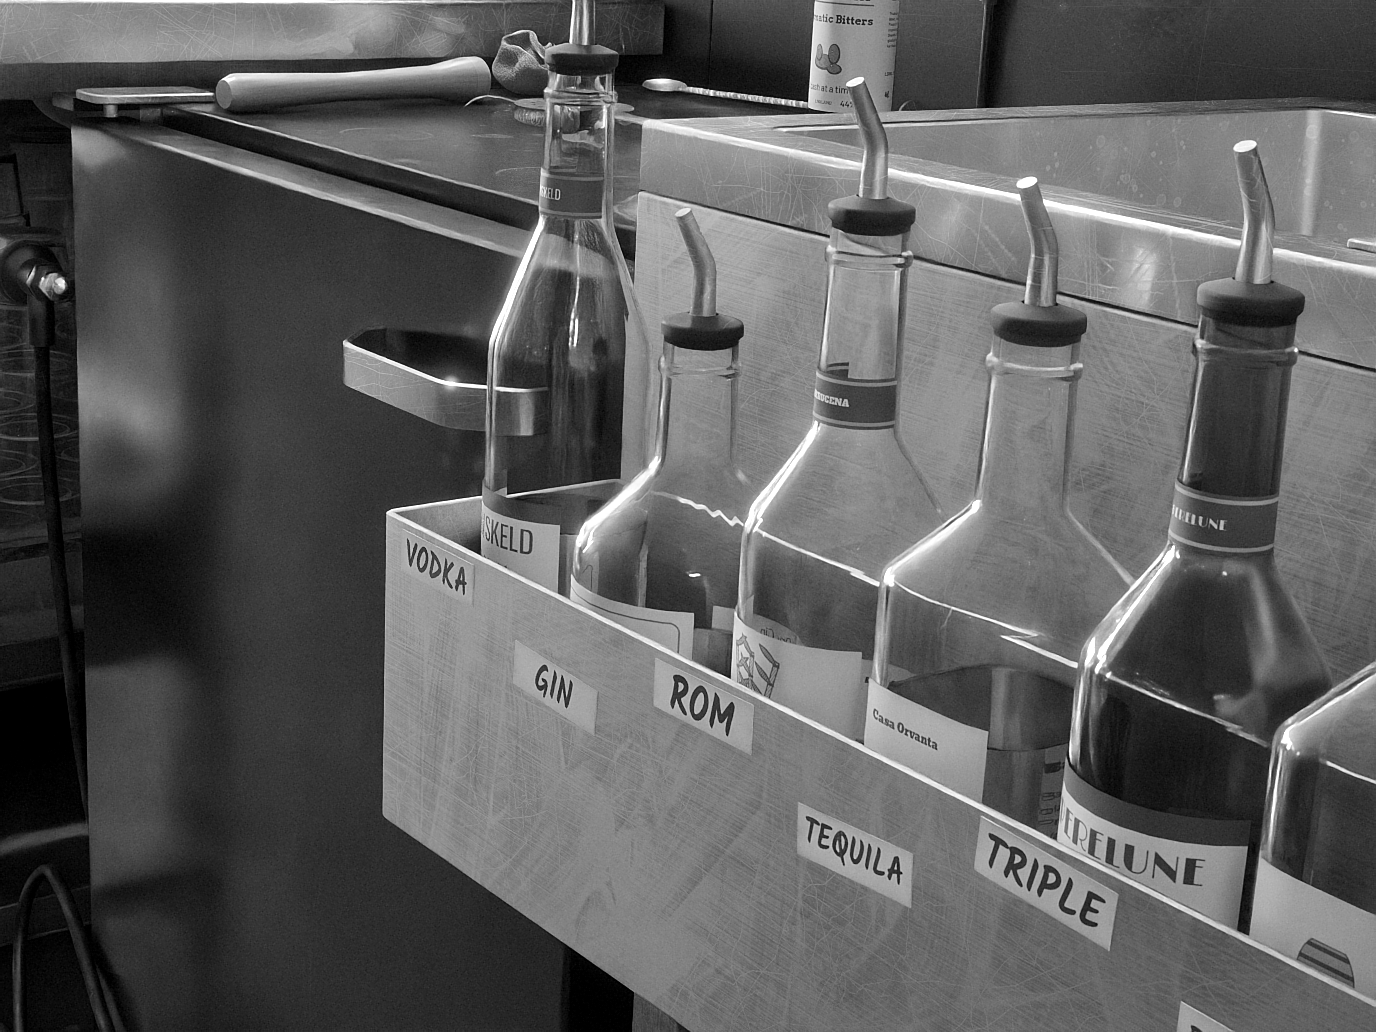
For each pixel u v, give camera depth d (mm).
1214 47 1358
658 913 838
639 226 1003
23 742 2658
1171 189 1154
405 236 1156
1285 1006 606
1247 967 615
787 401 937
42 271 1518
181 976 1514
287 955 1379
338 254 1214
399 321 1172
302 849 1343
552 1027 1142
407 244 1155
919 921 721
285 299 1269
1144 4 1396
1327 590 732
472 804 936
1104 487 803
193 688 1438
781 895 777
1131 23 1406
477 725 925
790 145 930
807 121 1017
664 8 1768
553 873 893
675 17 1769
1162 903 637
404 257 1159
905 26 1566
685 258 980
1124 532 799
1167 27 1384
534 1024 1156
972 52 1518
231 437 1347
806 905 767
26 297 1546
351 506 1239
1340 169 1203
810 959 769
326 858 1319
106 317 1470
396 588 964
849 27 1445
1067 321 719
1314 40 1301
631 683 832
